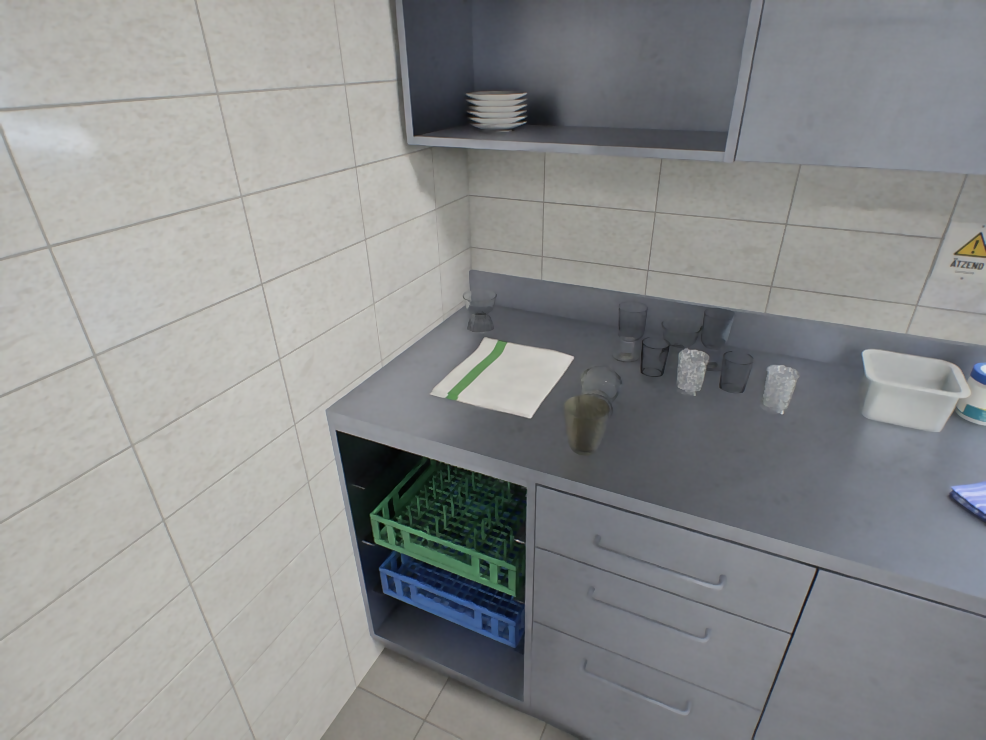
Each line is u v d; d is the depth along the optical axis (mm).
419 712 1551
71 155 697
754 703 1081
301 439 1186
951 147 877
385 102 1212
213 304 926
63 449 758
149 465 879
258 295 1006
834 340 1362
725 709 1123
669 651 1116
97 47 699
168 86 787
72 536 793
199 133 843
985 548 871
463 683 1618
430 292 1542
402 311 1436
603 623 1163
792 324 1387
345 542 1414
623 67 1290
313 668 1398
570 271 1597
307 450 1211
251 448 1064
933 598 825
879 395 1260
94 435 792
